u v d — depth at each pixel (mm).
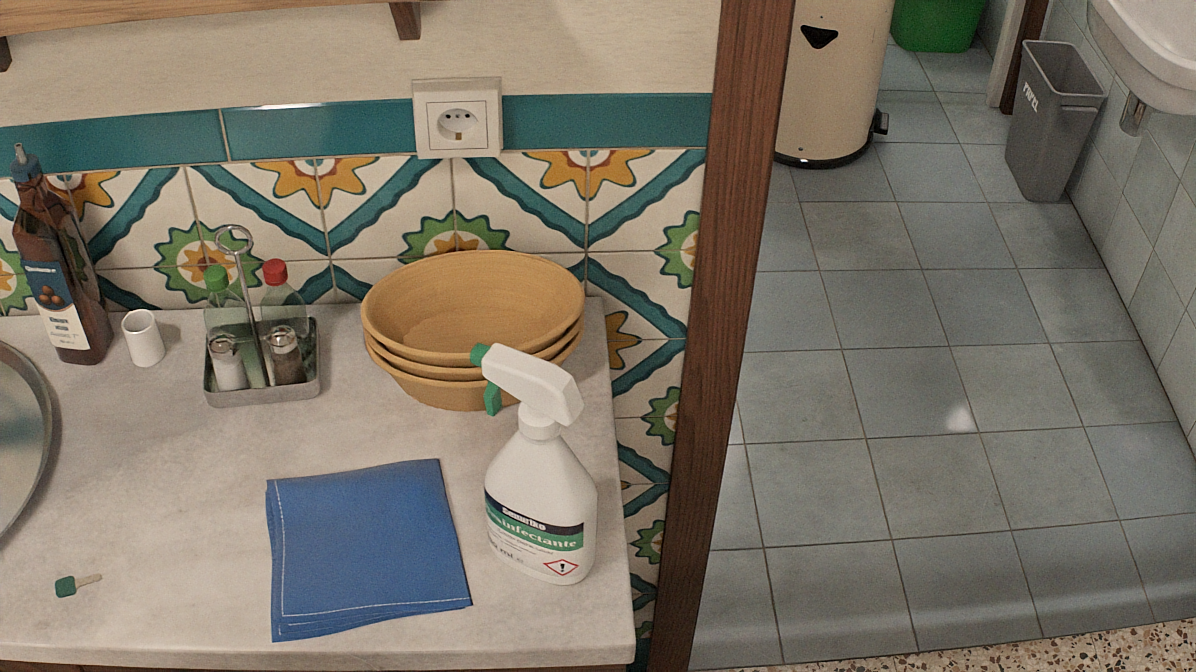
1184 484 2317
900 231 2845
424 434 1204
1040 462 2355
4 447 1161
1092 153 2823
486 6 1080
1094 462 2357
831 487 2302
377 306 1196
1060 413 2450
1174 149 2408
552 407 933
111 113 1123
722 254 1315
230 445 1183
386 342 1147
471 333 1241
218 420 1205
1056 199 2950
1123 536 2224
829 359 2540
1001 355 2565
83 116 1121
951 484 2312
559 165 1222
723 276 1340
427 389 1184
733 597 2122
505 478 1011
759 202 1265
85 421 1196
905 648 2051
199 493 1139
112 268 1274
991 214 2909
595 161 1222
